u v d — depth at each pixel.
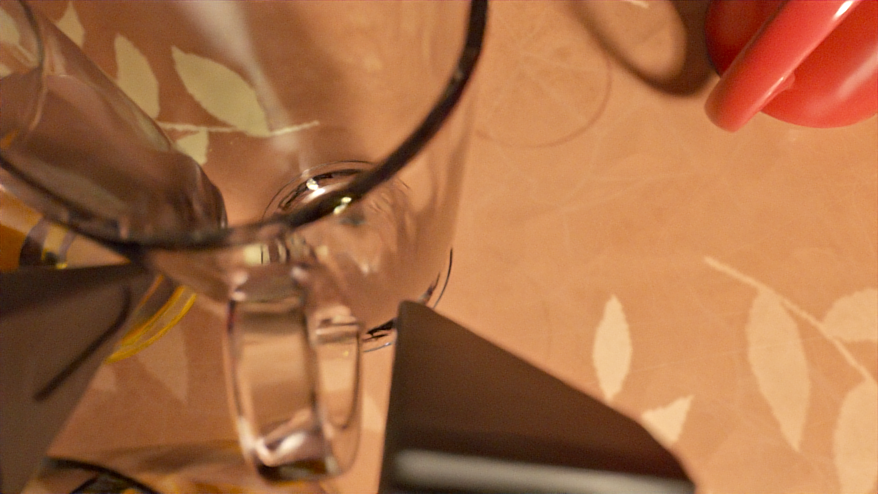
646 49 0.231
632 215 0.209
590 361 0.193
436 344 0.077
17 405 0.067
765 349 0.194
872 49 0.176
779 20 0.150
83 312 0.079
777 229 0.207
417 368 0.065
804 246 0.205
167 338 0.197
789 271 0.202
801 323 0.197
